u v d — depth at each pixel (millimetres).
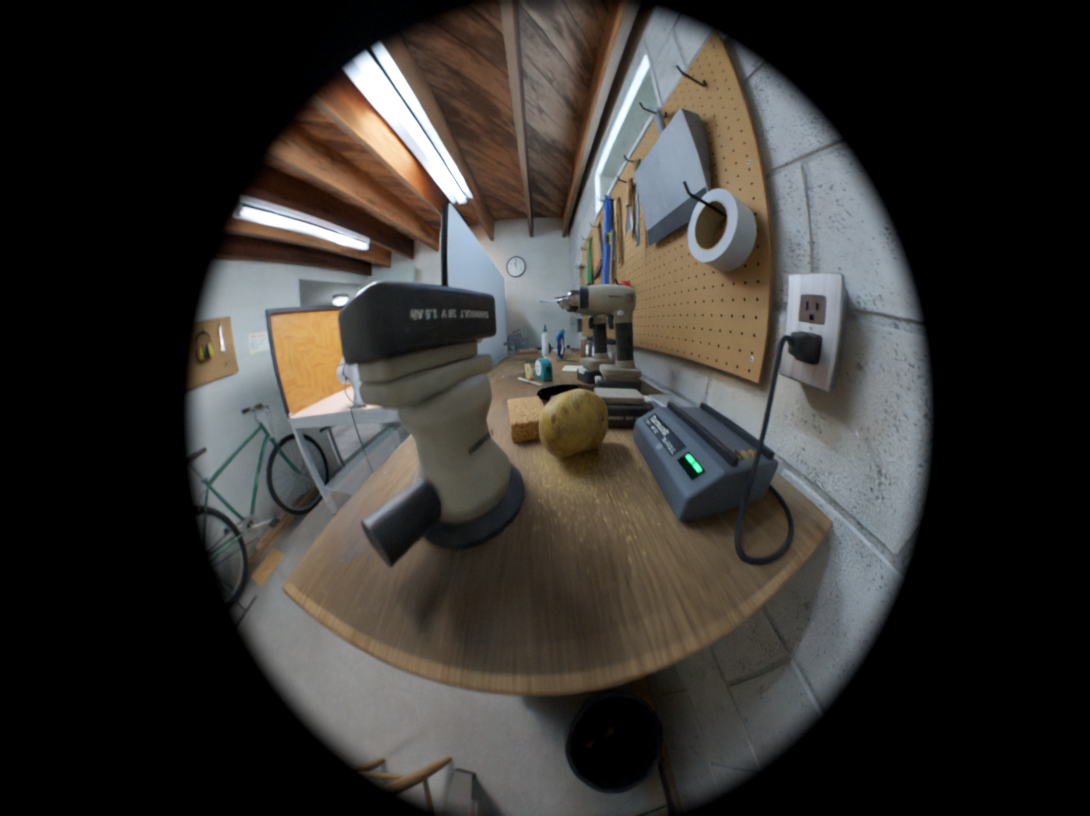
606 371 442
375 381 83
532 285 2112
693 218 213
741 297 210
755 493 138
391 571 98
